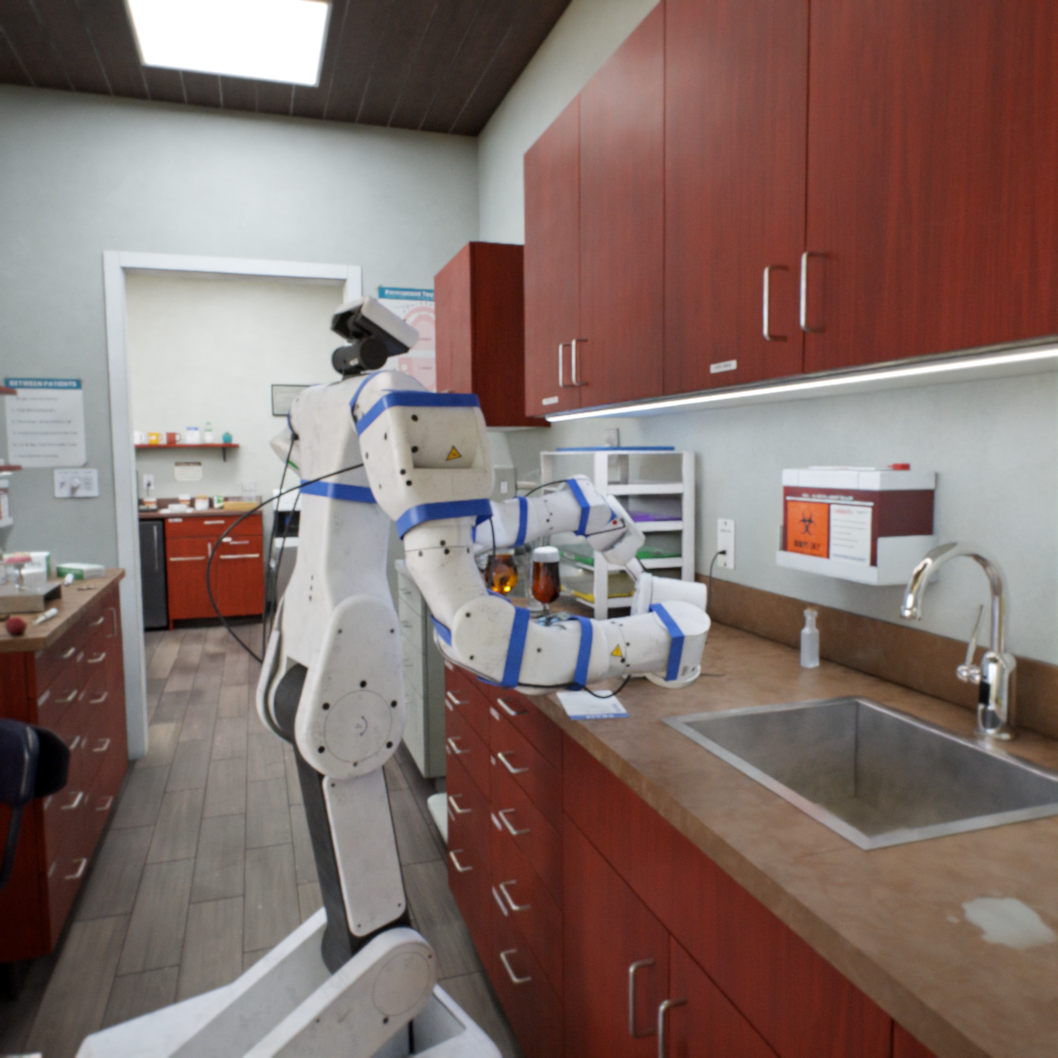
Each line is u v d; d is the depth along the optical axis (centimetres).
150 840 284.3
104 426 349.0
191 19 278.8
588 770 128.4
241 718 417.2
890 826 123.3
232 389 681.4
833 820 89.1
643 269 157.8
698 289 138.8
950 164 88.5
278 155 362.1
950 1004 59.5
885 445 144.8
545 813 148.9
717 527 198.5
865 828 122.8
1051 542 115.2
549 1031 151.0
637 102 157.8
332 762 116.2
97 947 222.1
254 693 461.4
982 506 125.9
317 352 699.9
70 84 329.9
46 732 176.4
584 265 185.4
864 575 133.4
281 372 692.2
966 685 128.1
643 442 234.6
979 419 125.9
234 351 679.7
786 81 114.6
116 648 308.1
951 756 115.0
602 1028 126.6
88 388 346.1
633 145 160.1
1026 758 107.1
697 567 208.2
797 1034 79.4
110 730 290.1
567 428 290.8
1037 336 79.5
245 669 514.3
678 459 215.6
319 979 135.2
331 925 132.2
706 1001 95.9
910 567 132.7
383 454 102.8
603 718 125.0
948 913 71.2
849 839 84.7
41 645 196.5
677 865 101.5
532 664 102.0
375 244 377.6
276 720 127.9
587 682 107.7
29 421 340.2
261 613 657.2
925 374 115.0
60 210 338.1
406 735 346.5
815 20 108.4
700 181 137.0
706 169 135.1
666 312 149.7
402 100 347.5
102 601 283.9
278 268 364.5
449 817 227.3
